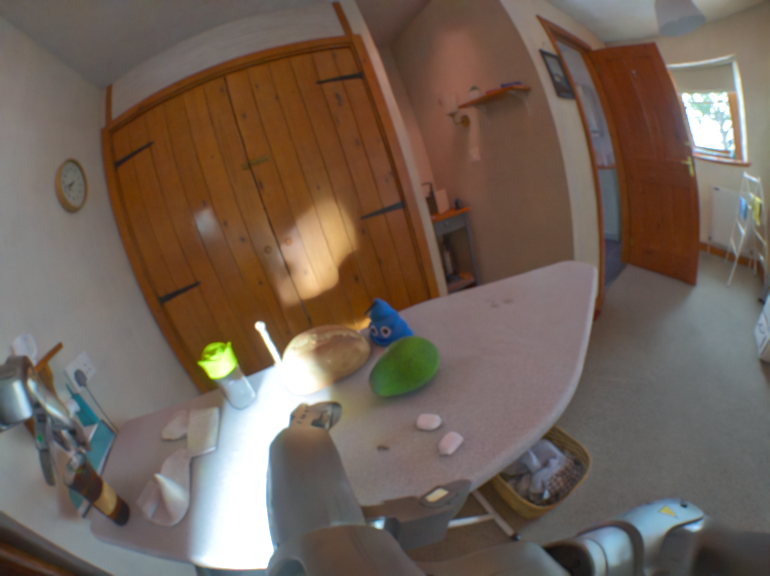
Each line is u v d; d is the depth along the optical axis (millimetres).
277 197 1229
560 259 1332
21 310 220
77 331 522
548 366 277
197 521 178
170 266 1116
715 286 671
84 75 398
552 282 447
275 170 1195
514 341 346
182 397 1088
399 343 323
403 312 544
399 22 1416
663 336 890
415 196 1444
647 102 807
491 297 482
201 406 412
